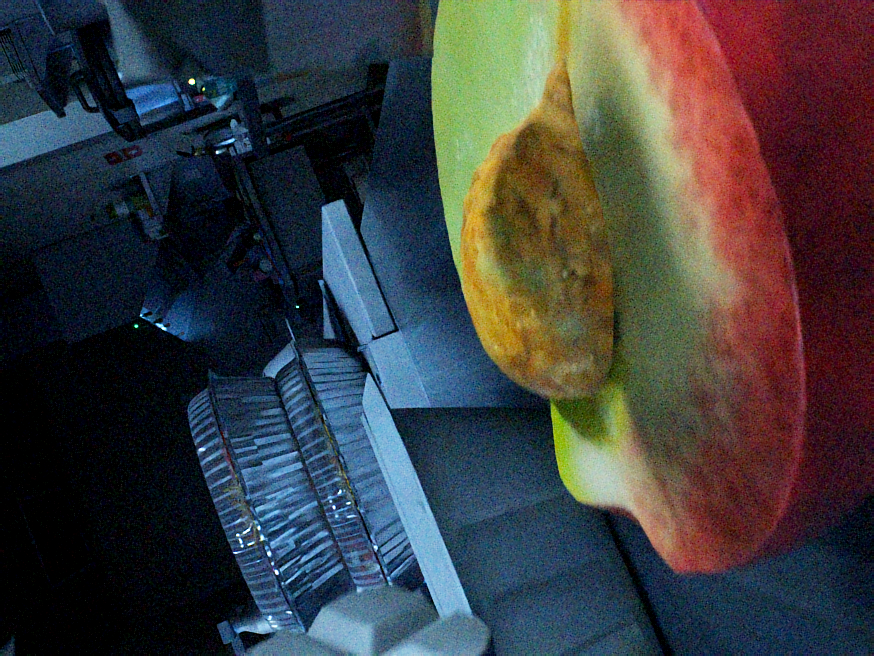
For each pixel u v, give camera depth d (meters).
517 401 0.358
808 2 0.077
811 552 0.167
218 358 8.520
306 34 0.074
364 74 5.534
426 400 0.648
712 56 0.076
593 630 0.281
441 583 0.412
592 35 0.090
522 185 0.098
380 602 0.104
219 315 8.548
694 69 0.078
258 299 8.593
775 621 0.196
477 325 0.110
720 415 0.088
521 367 0.107
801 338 0.076
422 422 0.284
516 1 0.101
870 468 0.087
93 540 8.304
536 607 0.276
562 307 0.100
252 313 8.579
